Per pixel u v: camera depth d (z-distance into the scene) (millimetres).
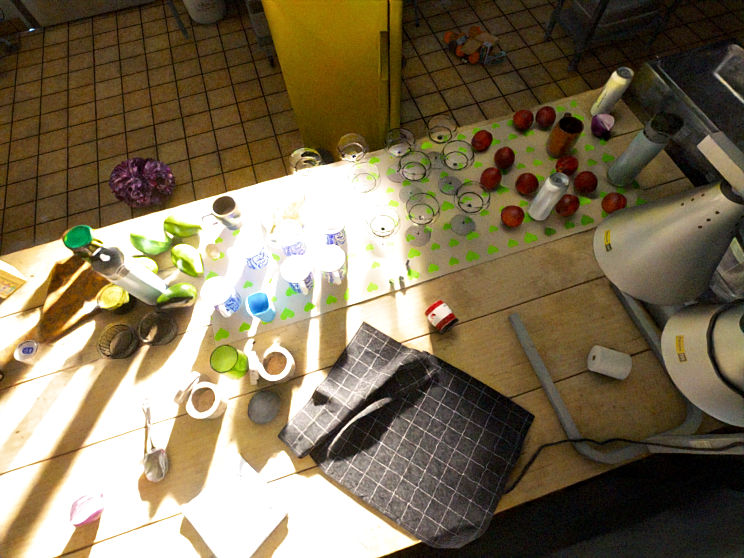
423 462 947
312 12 1516
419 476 935
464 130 1381
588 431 963
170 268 1204
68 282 1193
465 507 904
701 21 2834
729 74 1370
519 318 1063
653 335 1028
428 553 1357
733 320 600
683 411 973
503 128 1372
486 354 1052
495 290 1127
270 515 906
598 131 1304
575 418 977
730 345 587
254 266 1160
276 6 1518
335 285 1151
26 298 1182
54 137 2636
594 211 1217
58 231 2319
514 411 985
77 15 3114
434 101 2622
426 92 2660
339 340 1086
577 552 956
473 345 1064
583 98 1419
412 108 2604
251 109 2665
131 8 3198
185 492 946
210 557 889
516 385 1016
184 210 1291
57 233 2313
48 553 906
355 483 934
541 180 1274
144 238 1138
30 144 2620
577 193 1247
